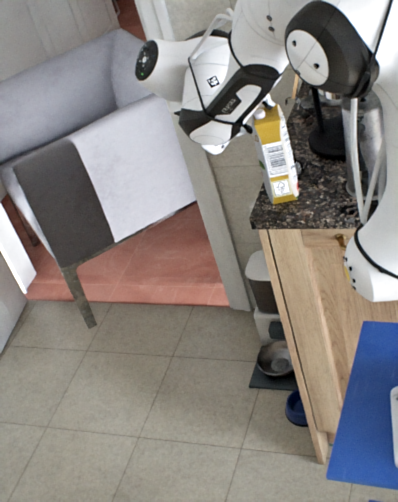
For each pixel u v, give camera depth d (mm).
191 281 2853
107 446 2352
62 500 2240
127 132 2464
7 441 2470
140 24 4942
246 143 2200
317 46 837
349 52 832
